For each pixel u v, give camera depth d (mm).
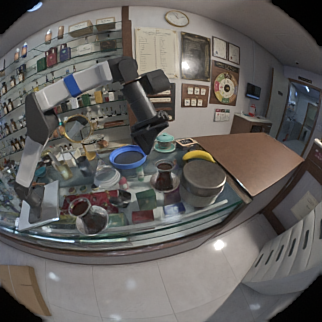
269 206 892
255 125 1601
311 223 225
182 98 1441
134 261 663
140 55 991
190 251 829
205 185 294
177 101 1470
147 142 323
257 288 266
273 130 2029
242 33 764
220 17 545
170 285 567
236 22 527
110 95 1055
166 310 347
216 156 581
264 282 232
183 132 1790
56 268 535
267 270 311
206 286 510
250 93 1491
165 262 759
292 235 360
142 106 271
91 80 197
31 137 181
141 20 669
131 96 257
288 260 208
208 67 1198
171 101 1400
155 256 617
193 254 800
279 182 503
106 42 680
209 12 500
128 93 254
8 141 995
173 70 1179
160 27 775
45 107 175
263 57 1051
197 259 753
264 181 402
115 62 187
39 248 307
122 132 1564
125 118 1457
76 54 779
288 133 2720
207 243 872
